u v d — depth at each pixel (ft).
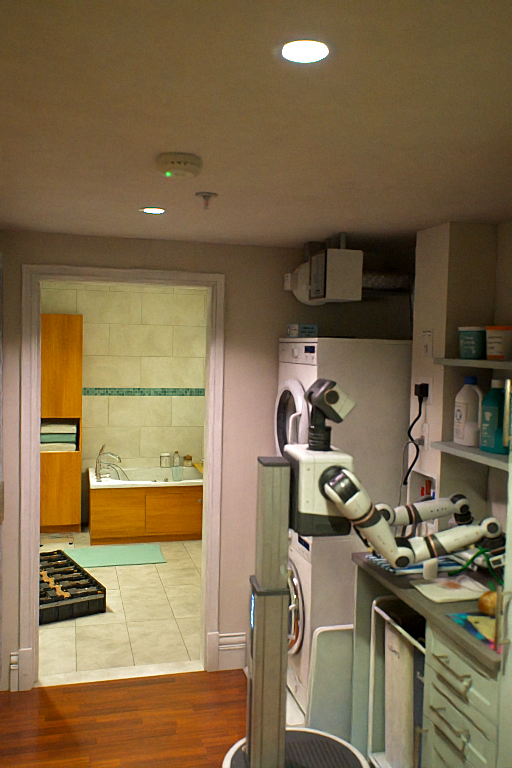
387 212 8.803
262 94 4.741
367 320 12.689
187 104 4.976
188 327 22.438
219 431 12.072
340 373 10.350
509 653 6.023
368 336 12.714
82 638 13.521
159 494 19.932
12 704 11.050
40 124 5.527
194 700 11.290
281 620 7.765
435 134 5.543
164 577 17.103
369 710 9.271
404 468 10.712
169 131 5.625
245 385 12.185
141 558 18.497
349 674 9.446
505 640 6.000
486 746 6.393
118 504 19.661
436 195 7.758
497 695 6.188
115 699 11.267
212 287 11.929
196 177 7.170
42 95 4.868
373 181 7.165
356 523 7.331
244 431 12.232
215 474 12.110
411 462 10.285
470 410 9.054
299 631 10.707
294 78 4.444
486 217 8.993
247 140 5.821
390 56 4.076
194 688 11.679
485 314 9.525
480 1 3.412
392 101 4.820
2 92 4.830
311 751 8.463
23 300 11.121
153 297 22.096
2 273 10.891
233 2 3.475
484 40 3.840
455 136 5.584
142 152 6.270
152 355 22.201
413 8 3.495
